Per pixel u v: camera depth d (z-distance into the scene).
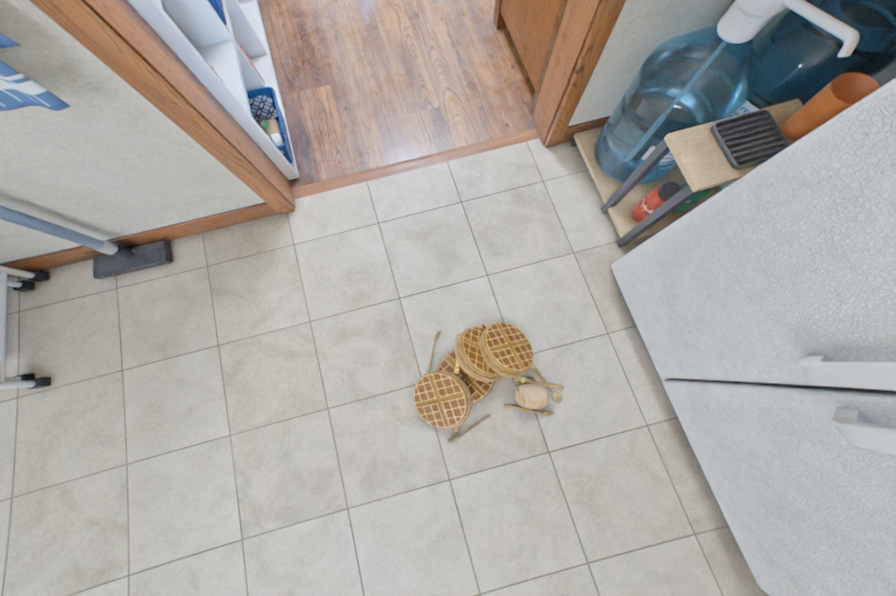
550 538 0.992
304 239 1.247
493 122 1.333
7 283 1.180
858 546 0.594
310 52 1.449
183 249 1.256
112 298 1.221
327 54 1.444
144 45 0.687
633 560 0.972
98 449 1.102
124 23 0.652
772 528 0.755
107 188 0.969
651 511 0.998
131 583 1.012
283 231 1.258
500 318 1.149
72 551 1.039
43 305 1.225
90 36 0.614
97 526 1.051
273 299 1.197
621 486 1.016
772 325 0.603
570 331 1.129
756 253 0.591
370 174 1.296
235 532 1.030
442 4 1.483
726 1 0.900
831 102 0.722
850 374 0.454
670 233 0.772
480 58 1.408
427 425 1.078
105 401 1.137
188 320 1.191
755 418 0.701
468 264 1.199
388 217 1.254
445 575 0.981
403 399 1.099
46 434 1.120
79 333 1.196
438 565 0.987
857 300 0.478
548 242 1.206
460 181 1.278
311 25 1.483
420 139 1.328
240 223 1.269
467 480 1.036
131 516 1.053
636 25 0.890
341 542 1.011
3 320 1.108
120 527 1.047
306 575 0.996
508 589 0.967
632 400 1.071
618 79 1.061
